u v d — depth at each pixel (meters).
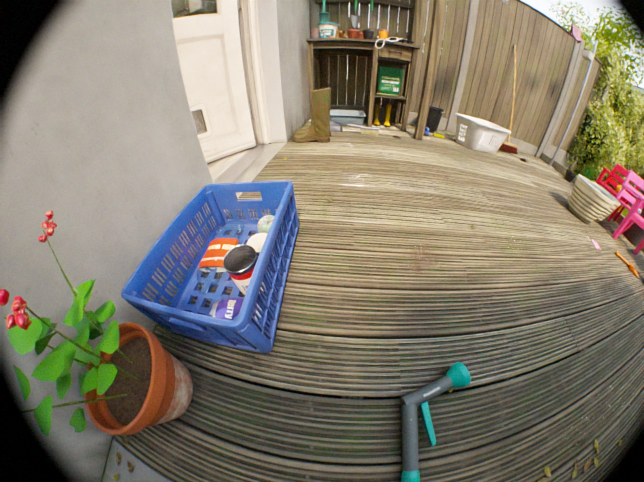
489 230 0.644
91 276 0.193
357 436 0.239
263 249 0.328
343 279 0.487
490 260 0.534
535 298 0.414
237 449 0.202
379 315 0.418
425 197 0.787
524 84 1.349
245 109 1.033
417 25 1.183
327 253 0.549
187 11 0.819
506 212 0.745
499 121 1.755
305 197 0.757
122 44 0.147
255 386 0.294
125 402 0.142
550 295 0.413
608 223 0.793
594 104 1.066
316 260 0.532
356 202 0.736
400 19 1.218
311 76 1.382
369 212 0.692
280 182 0.505
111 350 0.110
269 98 1.084
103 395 0.131
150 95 0.268
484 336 0.359
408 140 1.438
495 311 0.405
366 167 0.985
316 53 1.394
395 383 0.309
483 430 0.213
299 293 0.453
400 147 1.276
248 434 0.227
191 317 0.225
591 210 0.667
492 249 0.566
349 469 0.195
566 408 0.183
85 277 0.180
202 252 0.503
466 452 0.192
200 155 0.499
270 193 0.530
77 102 0.116
